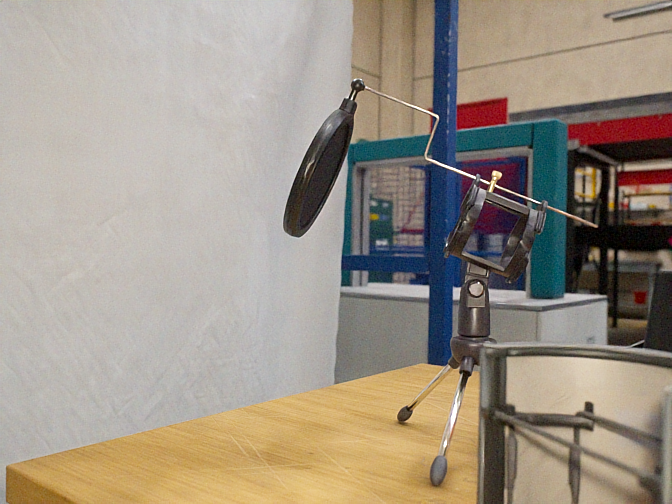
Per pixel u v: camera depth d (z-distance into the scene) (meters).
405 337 1.807
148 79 0.917
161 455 0.485
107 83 0.870
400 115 11.936
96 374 0.903
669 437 0.227
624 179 8.199
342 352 1.954
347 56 1.334
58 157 0.838
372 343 1.881
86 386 0.894
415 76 12.250
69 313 0.869
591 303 1.881
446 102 1.329
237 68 1.049
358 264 1.473
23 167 0.815
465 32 11.573
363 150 2.210
